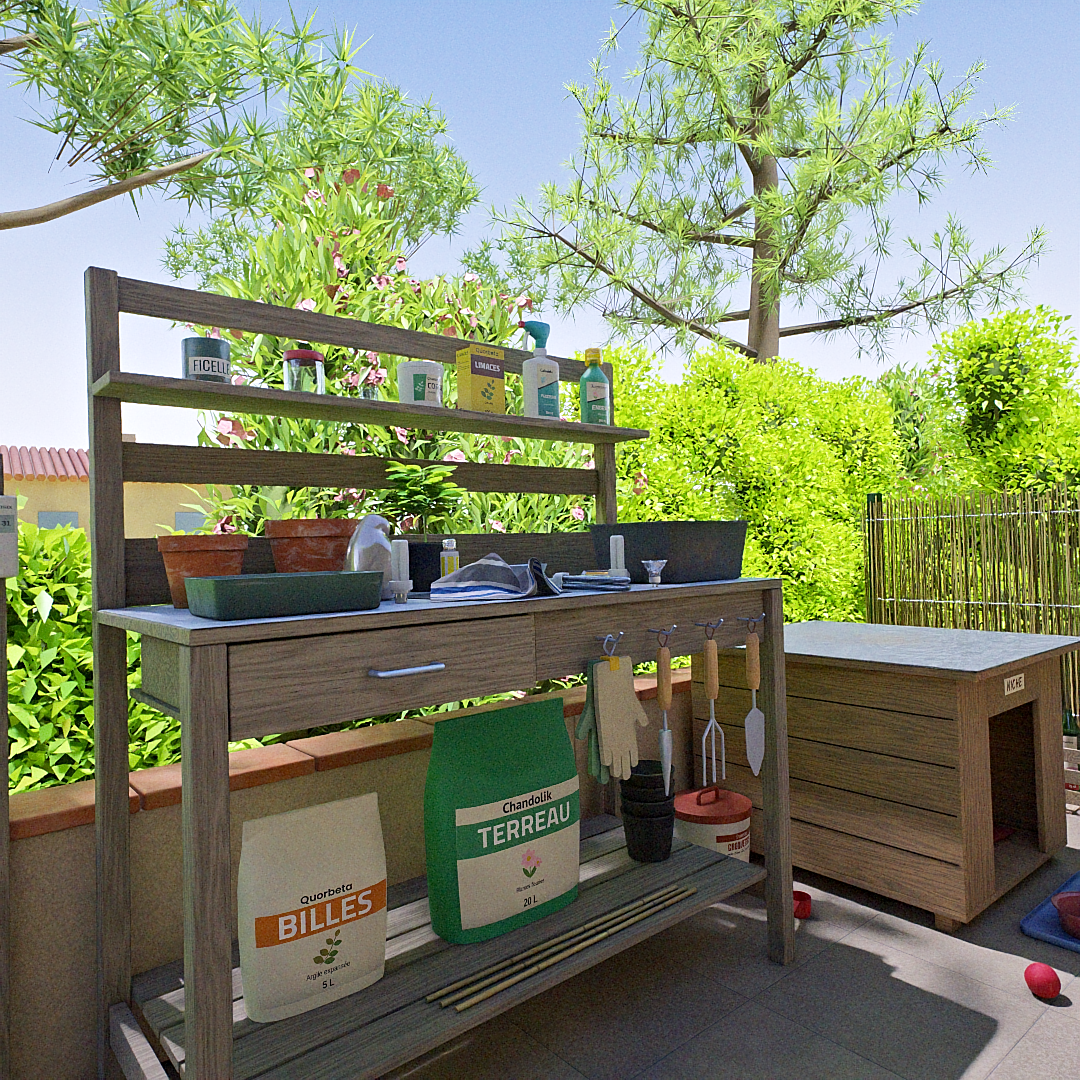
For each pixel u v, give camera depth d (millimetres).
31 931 1326
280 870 1248
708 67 5334
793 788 2118
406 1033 1185
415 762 1806
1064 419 3290
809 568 3657
